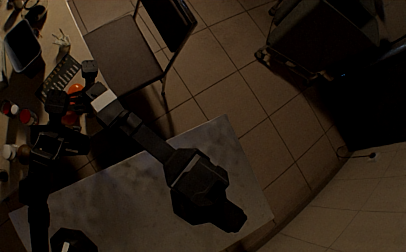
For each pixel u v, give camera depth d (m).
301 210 1.714
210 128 1.001
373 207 1.123
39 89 0.796
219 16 1.929
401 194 0.996
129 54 1.207
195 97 1.753
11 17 0.788
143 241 0.852
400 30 1.506
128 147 1.575
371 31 1.286
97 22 1.657
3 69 0.717
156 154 0.545
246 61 1.913
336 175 1.824
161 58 1.739
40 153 0.372
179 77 1.748
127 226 0.848
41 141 0.413
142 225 0.864
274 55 1.826
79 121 0.826
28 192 0.357
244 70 1.893
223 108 1.792
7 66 0.762
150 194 0.895
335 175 1.837
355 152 1.922
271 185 1.785
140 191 0.887
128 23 1.234
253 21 2.009
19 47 0.767
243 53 1.919
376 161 1.514
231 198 0.972
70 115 0.756
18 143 0.738
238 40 1.930
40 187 0.365
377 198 1.163
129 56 1.205
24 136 0.751
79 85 0.805
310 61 1.696
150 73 1.219
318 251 1.142
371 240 0.900
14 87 0.763
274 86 1.939
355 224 1.121
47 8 0.850
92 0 1.673
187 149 0.552
